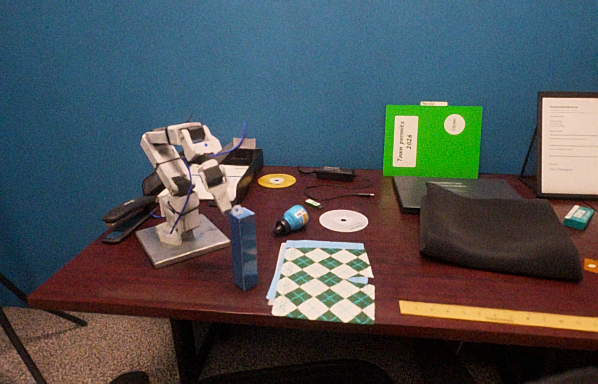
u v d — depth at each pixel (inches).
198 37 48.11
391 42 46.04
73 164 57.04
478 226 35.26
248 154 28.40
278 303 25.97
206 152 27.07
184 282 28.42
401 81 47.67
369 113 49.61
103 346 61.15
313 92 49.30
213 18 47.06
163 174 30.42
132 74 50.82
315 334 63.60
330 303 25.84
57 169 57.66
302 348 60.80
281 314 25.13
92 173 57.31
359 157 52.06
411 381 55.10
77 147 55.87
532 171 50.37
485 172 51.07
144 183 40.79
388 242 33.81
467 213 36.81
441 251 30.42
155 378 55.54
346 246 32.82
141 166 56.01
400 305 25.89
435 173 48.62
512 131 48.64
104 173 57.10
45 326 65.27
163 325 65.51
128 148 55.09
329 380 35.85
